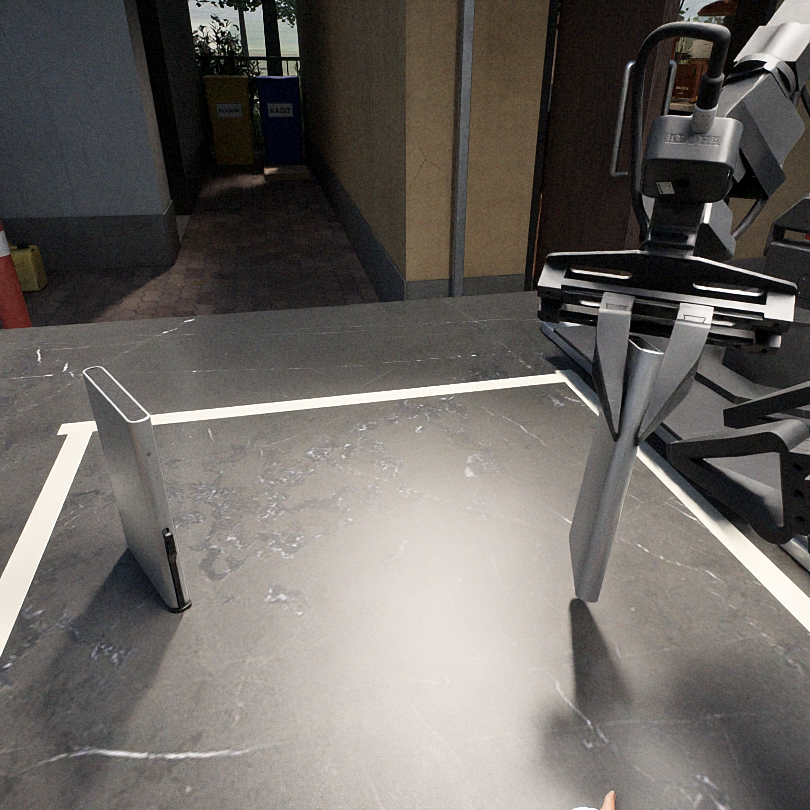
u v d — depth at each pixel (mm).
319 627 469
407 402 771
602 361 392
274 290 3795
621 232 2113
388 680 430
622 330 394
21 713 410
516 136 2734
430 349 910
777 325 393
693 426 632
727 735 399
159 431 710
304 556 535
